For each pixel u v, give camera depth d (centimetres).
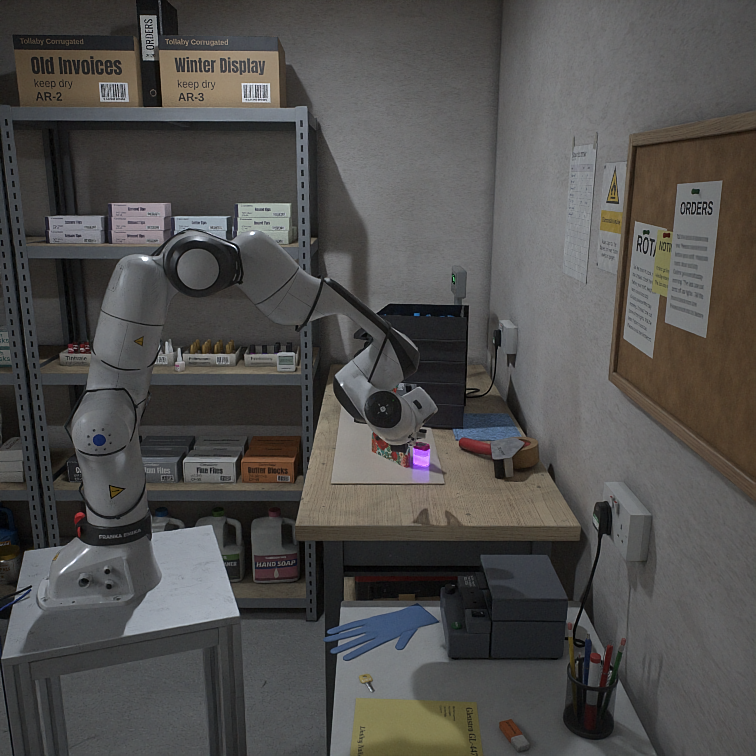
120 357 129.2
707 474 105.7
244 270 131.5
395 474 188.4
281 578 291.5
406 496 176.1
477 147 285.3
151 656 130.2
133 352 129.7
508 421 230.7
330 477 187.3
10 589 286.9
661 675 122.1
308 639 273.1
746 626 94.6
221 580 145.5
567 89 181.7
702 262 104.0
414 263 296.5
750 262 91.1
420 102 281.1
